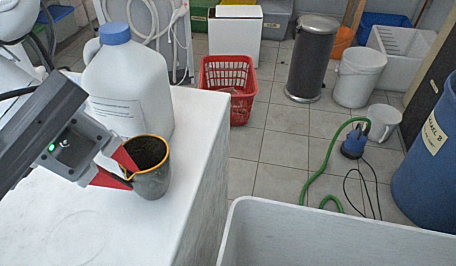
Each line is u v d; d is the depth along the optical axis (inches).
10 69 10.89
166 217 16.82
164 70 18.32
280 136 76.06
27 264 14.82
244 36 92.10
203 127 22.43
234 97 69.67
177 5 75.11
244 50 95.56
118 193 18.03
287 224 23.82
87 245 15.57
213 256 32.17
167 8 75.02
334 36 73.30
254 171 67.62
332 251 24.89
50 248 15.44
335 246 24.30
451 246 20.91
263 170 67.83
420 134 54.08
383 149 72.56
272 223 24.22
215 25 89.60
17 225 16.42
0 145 8.95
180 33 80.63
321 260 26.26
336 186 64.41
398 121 71.79
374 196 62.43
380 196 62.42
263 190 63.75
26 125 8.88
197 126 22.52
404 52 102.36
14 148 8.90
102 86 16.30
